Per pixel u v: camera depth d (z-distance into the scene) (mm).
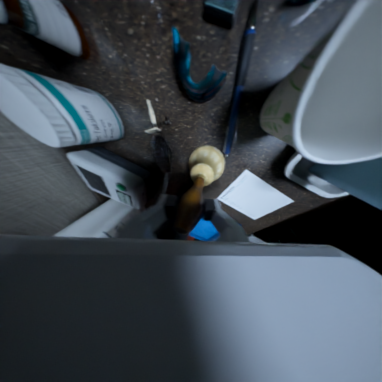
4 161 137
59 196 212
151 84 123
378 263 963
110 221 235
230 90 111
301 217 1278
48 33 90
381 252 973
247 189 199
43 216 202
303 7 73
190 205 76
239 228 57
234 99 110
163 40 98
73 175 219
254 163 161
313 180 153
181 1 82
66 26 95
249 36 81
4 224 161
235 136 141
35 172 167
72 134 115
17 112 96
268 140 135
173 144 171
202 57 99
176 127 151
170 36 95
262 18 79
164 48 101
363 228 1162
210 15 81
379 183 80
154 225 65
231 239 50
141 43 103
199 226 345
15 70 86
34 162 161
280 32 81
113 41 106
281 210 218
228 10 75
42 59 122
